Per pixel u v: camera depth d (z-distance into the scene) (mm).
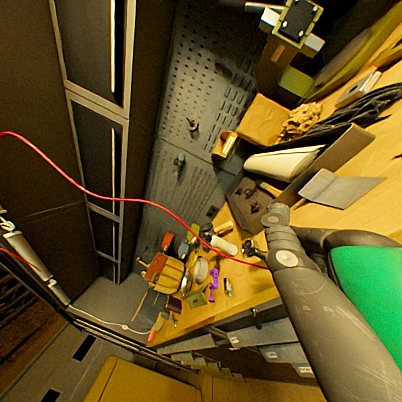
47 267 626
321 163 176
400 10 181
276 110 345
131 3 266
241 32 361
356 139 153
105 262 1026
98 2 276
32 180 416
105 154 479
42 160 417
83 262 894
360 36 216
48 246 579
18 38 279
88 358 2257
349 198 146
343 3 304
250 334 314
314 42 238
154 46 359
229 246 327
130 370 1015
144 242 1052
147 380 1002
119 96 365
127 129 410
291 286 53
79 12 291
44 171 436
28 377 1883
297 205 215
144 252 1139
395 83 146
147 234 983
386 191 121
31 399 1762
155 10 313
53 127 405
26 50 295
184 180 658
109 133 431
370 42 202
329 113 242
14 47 279
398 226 105
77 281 931
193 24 373
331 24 322
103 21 290
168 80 455
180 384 1067
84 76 357
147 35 323
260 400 665
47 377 1946
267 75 328
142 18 291
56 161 456
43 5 289
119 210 638
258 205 318
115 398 846
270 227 90
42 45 313
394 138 133
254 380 736
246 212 381
